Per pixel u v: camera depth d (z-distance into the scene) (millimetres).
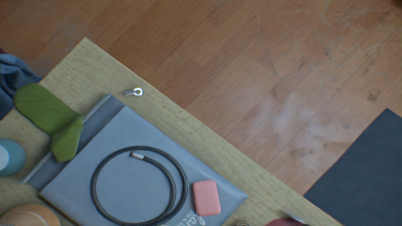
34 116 1291
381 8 2190
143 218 1241
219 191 1247
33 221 1144
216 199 1220
